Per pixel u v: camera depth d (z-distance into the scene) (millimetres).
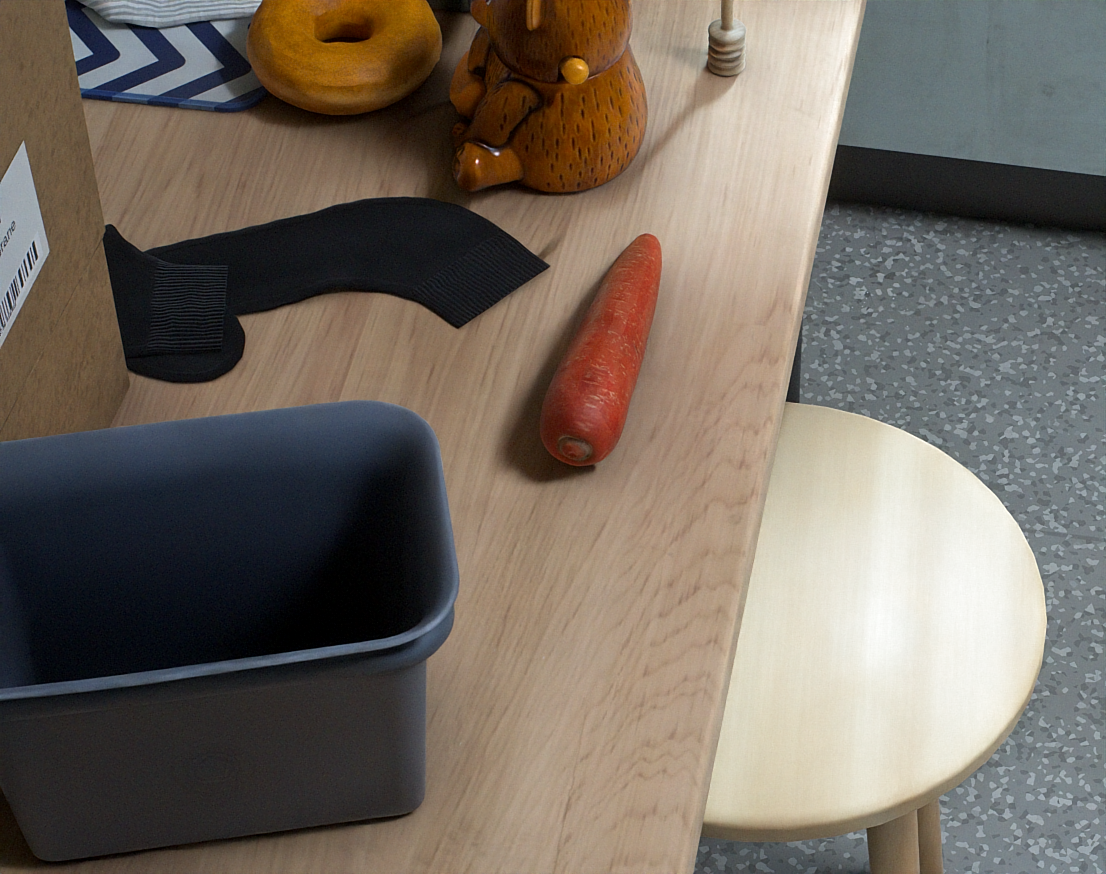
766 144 1484
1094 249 2568
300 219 1411
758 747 1590
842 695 1621
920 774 1588
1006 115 2404
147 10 1500
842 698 1619
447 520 1101
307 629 1197
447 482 1305
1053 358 2468
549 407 1293
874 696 1622
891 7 2329
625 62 1420
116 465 1119
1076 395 2440
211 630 1184
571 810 1188
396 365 1352
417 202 1427
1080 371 2461
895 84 2389
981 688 1634
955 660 1646
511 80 1402
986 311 2500
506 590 1265
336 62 1442
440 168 1449
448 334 1369
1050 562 2310
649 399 1352
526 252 1408
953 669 1641
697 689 1237
